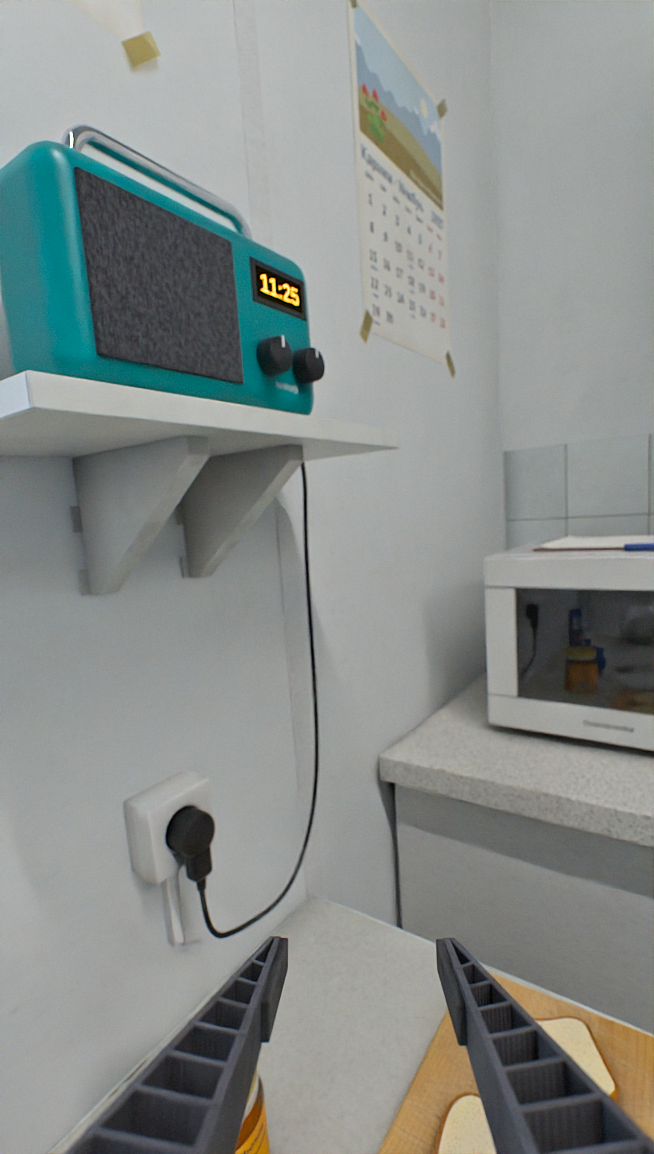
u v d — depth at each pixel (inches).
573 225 42.91
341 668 29.13
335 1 27.16
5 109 15.10
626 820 24.71
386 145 31.38
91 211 12.36
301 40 25.15
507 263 46.00
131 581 18.69
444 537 39.31
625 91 39.80
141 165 14.96
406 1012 20.43
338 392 28.24
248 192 22.68
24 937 16.10
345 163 28.21
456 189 39.41
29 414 10.14
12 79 15.22
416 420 35.33
